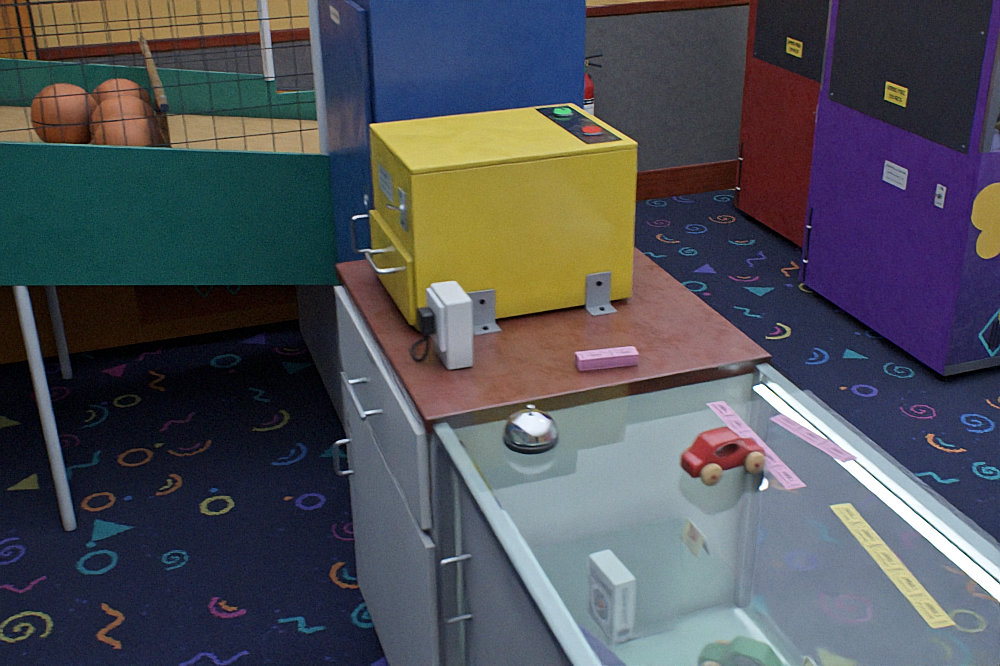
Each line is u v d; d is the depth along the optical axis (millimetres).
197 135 3457
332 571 2917
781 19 4636
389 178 2076
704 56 5268
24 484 3299
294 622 2741
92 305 3923
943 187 3578
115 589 2862
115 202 2778
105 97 3170
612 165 2042
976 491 3207
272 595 2833
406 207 1987
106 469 3366
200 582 2883
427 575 1918
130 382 3856
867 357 3956
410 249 2007
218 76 3660
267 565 2942
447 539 1860
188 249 2886
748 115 4992
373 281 2277
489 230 2013
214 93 3677
